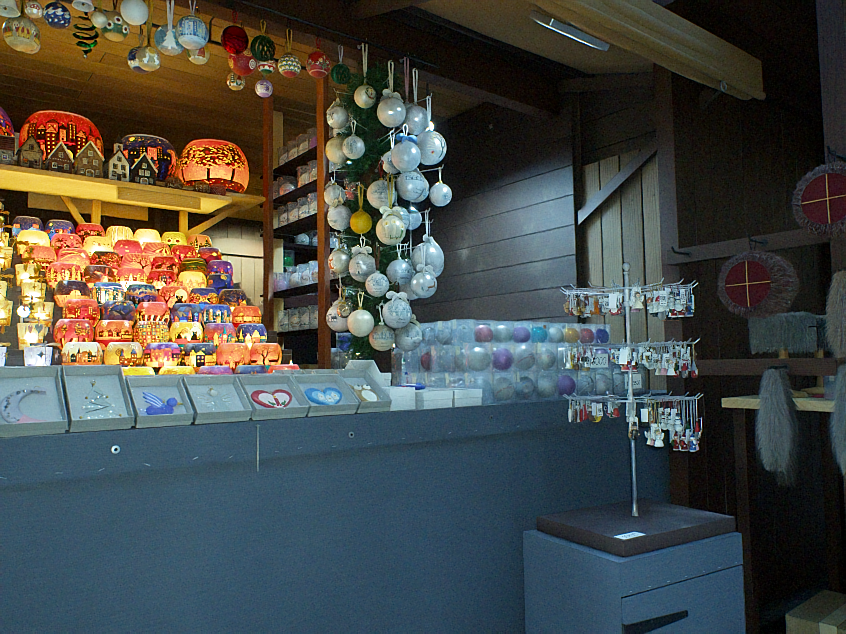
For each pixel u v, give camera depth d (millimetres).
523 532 1802
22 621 1158
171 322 2354
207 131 3798
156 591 1297
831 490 2520
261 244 4653
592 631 1577
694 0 2215
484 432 1830
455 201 3621
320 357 2816
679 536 1642
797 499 2819
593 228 2941
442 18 2508
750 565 2101
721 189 2582
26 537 1169
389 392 1694
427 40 2584
